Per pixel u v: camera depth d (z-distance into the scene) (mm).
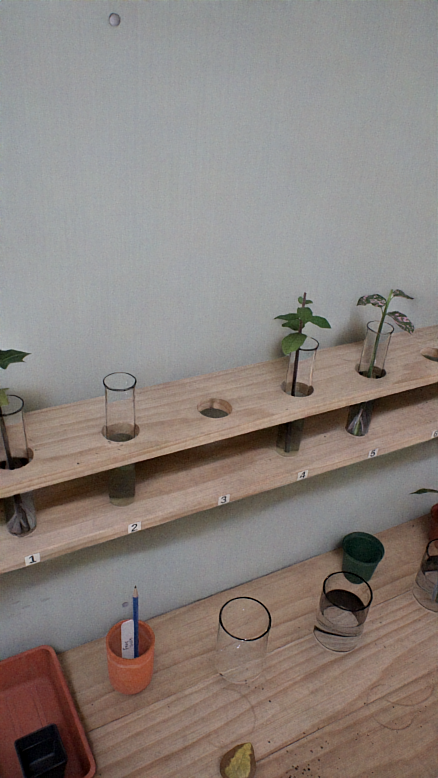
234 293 690
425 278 821
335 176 672
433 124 697
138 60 521
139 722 795
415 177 724
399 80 648
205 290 671
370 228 733
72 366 643
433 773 766
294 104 607
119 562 830
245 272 683
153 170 576
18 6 464
